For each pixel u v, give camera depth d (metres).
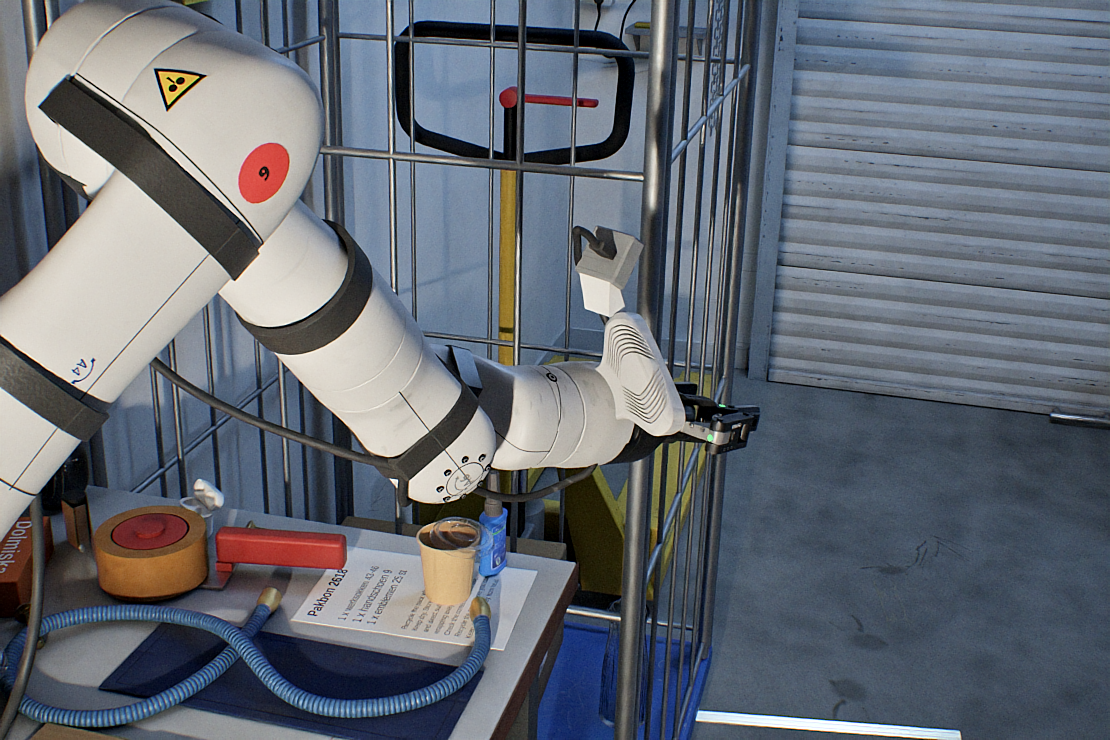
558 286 4.053
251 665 1.160
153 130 0.496
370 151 1.353
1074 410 3.762
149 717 1.123
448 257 2.991
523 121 1.302
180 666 1.189
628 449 0.940
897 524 3.156
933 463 3.474
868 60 3.613
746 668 2.589
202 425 1.962
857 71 3.634
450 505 2.778
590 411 0.897
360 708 1.120
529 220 3.634
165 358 1.836
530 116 3.521
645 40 3.804
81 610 1.236
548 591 1.332
